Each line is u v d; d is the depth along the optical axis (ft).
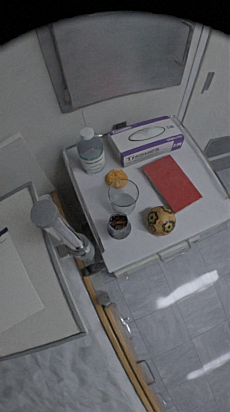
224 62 1.422
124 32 0.869
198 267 4.656
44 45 0.845
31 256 1.450
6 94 1.130
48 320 1.372
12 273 1.413
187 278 4.613
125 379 2.298
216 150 3.671
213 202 2.082
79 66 1.092
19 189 1.518
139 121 2.224
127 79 1.386
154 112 2.135
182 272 4.637
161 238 2.012
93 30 0.790
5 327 1.341
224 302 4.511
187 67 1.483
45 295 1.403
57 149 2.146
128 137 1.977
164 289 4.572
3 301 1.375
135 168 2.142
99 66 1.155
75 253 1.535
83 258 1.672
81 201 1.992
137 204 2.070
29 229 1.485
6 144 1.565
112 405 2.170
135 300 4.531
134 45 1.019
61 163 2.434
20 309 1.368
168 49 1.111
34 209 0.850
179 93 1.890
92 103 1.685
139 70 1.310
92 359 2.289
